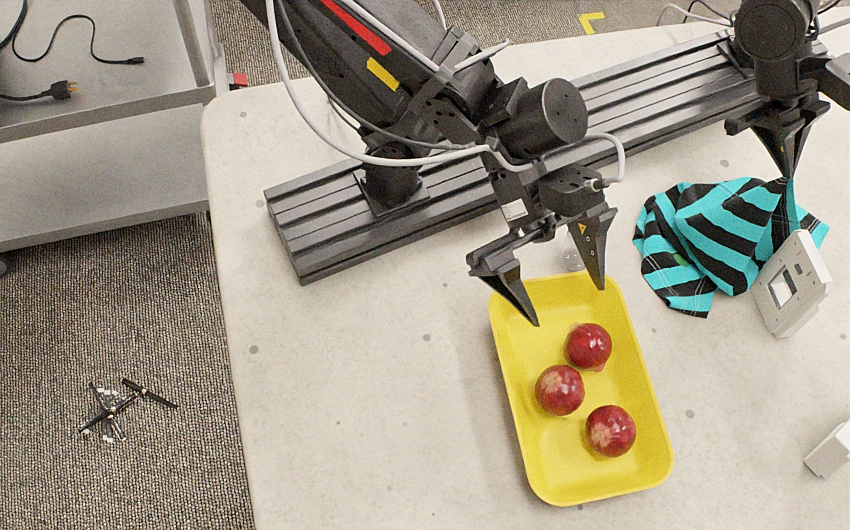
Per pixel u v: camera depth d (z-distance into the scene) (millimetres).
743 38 626
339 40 716
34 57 1347
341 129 987
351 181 897
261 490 757
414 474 771
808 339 862
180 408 1553
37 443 1499
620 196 952
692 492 770
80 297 1668
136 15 1405
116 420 1533
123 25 1391
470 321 859
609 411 757
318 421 795
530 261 900
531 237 743
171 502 1456
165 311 1660
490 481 770
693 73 1010
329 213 882
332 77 732
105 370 1586
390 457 779
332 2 648
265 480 762
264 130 983
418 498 759
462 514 753
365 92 734
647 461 770
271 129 984
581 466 777
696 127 1002
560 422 800
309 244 853
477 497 762
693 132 1010
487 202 906
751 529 751
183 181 1616
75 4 1419
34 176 1611
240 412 798
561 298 859
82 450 1498
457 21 2139
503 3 2185
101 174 1618
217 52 1787
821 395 827
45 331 1624
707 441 798
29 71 1329
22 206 1571
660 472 745
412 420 800
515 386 796
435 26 678
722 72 1013
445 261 896
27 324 1630
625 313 824
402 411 804
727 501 765
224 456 1508
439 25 682
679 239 903
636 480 752
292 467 770
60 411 1536
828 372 841
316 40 701
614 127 954
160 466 1491
